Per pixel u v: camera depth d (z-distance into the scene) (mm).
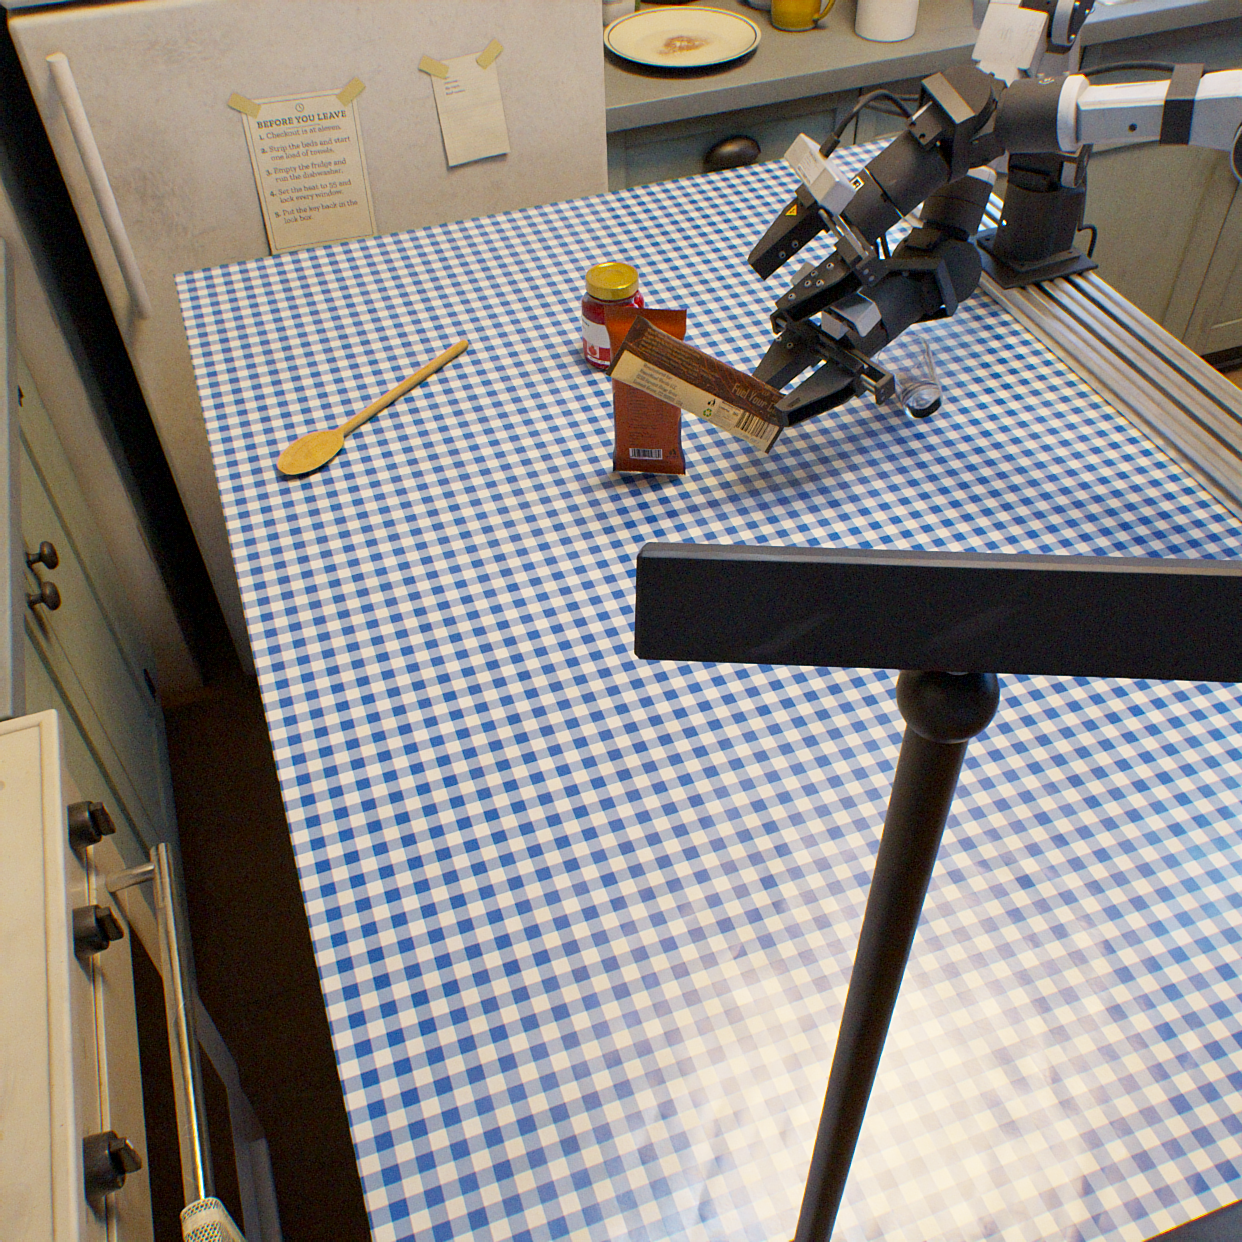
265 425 1351
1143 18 2115
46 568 1563
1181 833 950
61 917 911
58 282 1874
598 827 966
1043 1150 785
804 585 304
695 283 1542
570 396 1377
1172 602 298
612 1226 758
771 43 2056
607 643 1107
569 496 1254
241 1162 1397
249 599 1158
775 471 1274
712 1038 842
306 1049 1801
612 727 1037
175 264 1704
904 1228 754
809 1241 627
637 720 1042
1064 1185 770
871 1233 752
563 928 904
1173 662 301
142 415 2530
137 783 1727
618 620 1127
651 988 869
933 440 1305
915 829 369
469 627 1125
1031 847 944
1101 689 1055
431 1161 788
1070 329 1400
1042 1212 759
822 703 1051
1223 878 921
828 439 1310
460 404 1371
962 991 862
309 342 1467
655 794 987
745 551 310
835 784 990
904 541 1194
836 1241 749
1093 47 2160
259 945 1922
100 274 1683
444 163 1737
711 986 869
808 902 915
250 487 1276
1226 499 1211
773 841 953
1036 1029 841
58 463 1806
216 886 2000
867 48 2031
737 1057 832
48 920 909
